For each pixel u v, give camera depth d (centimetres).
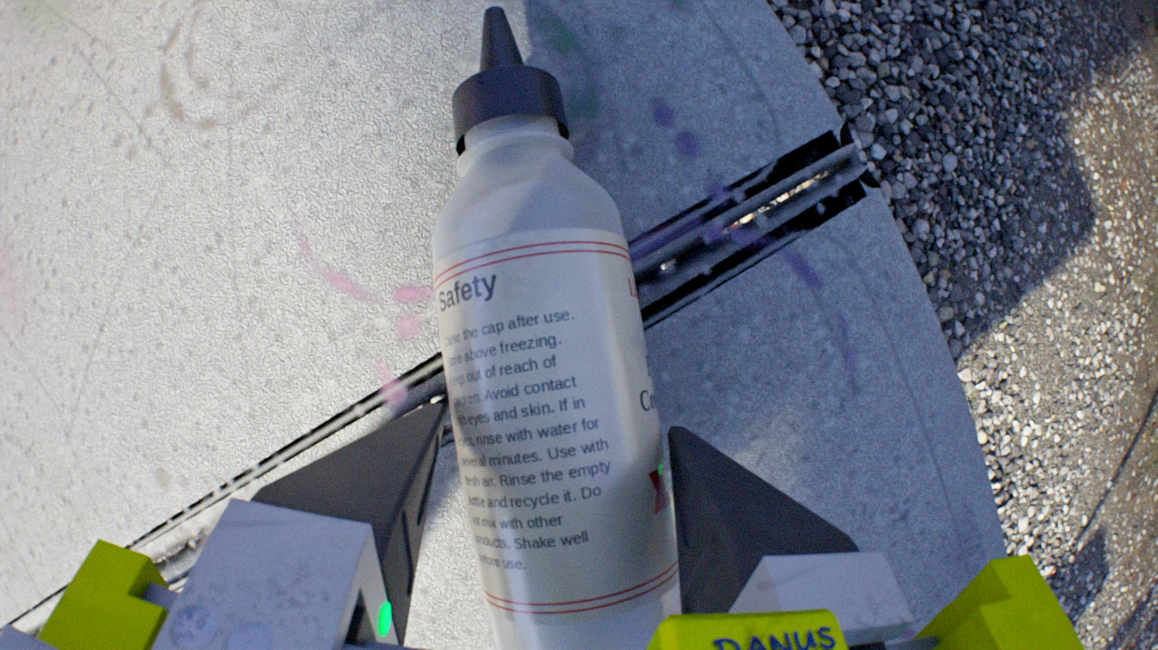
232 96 17.1
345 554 6.4
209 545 6.0
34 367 17.3
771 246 17.8
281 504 8.1
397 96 17.3
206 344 17.5
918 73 91.6
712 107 17.6
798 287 18.0
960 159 93.5
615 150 17.6
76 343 17.4
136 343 17.4
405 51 17.2
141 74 16.9
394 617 8.5
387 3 17.1
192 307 17.5
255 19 16.9
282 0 16.9
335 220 17.5
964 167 93.1
